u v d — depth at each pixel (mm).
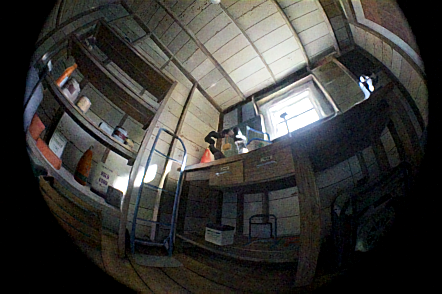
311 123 1165
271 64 1716
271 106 1771
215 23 1461
